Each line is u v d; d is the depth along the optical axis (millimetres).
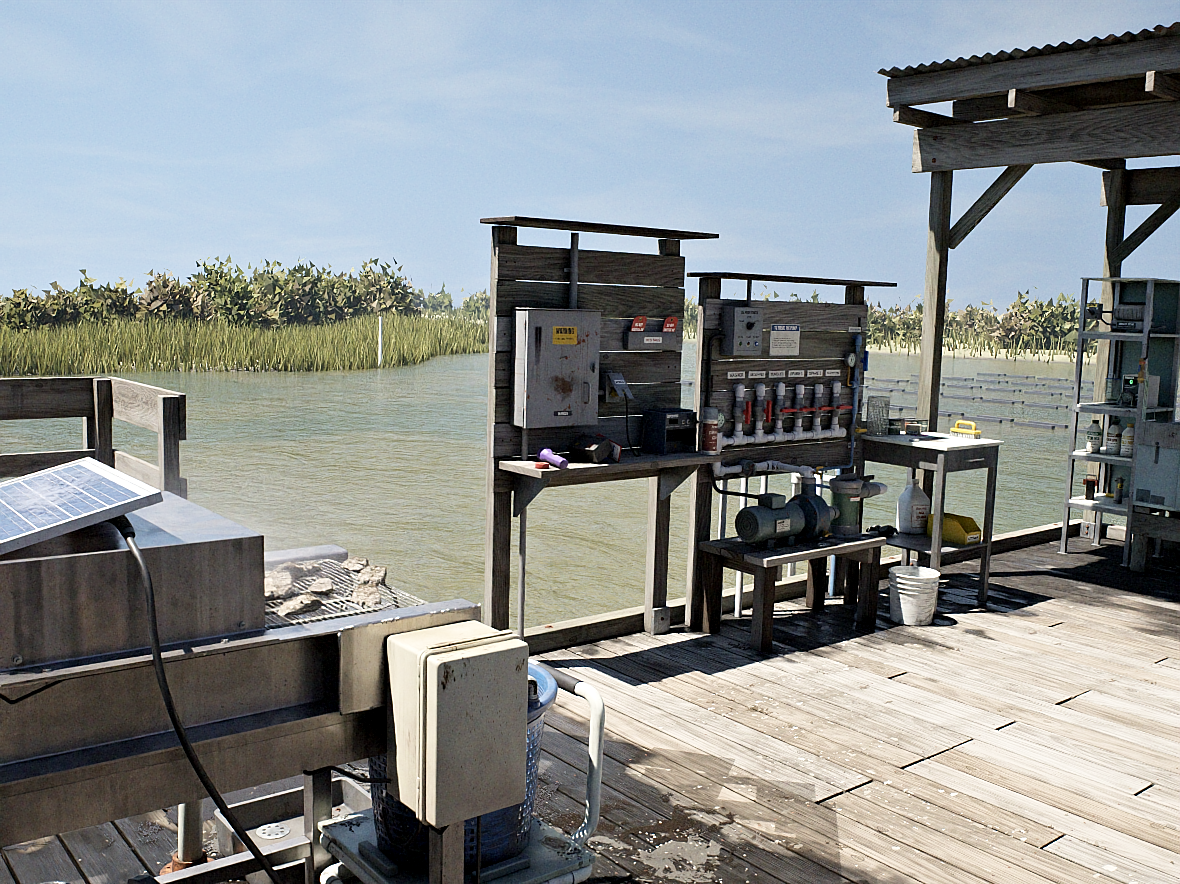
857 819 3242
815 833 3148
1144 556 6509
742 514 4909
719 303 4992
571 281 4458
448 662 1838
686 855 2998
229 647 1785
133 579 1735
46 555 1666
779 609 5521
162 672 1693
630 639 4955
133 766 1766
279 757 1927
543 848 2452
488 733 1907
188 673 1815
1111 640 5121
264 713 1903
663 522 5011
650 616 5044
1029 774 3587
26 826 1670
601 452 4368
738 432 5100
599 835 3104
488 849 2326
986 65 5411
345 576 2314
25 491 1926
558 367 4371
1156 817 3282
